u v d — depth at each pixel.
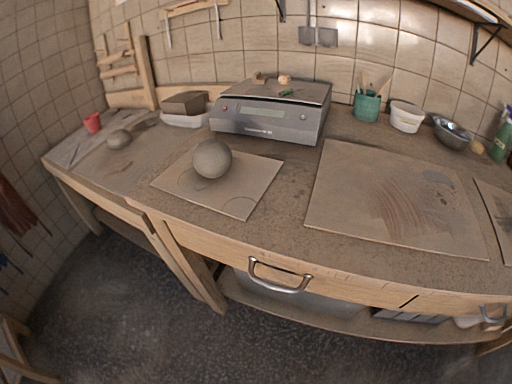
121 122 1.032
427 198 0.360
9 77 0.464
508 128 0.377
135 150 0.759
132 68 0.944
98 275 1.119
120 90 1.185
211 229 0.342
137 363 0.735
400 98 0.660
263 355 0.826
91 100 1.157
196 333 0.909
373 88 0.687
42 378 0.338
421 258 0.270
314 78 0.761
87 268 1.148
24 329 0.572
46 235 0.984
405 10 0.430
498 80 0.367
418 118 0.538
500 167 0.450
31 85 0.653
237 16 0.679
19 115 0.640
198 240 0.442
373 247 0.298
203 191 0.404
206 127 0.628
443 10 0.347
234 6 0.650
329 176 0.423
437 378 0.519
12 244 0.687
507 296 0.160
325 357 0.791
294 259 0.297
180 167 0.468
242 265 0.439
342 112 0.695
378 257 0.284
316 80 0.762
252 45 0.752
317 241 0.316
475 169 0.440
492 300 0.184
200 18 0.723
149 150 0.748
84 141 0.912
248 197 0.387
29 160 0.795
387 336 0.672
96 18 0.814
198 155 0.388
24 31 0.402
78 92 1.028
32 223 0.814
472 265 0.234
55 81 0.818
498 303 0.208
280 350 0.842
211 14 0.698
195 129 0.850
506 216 0.286
